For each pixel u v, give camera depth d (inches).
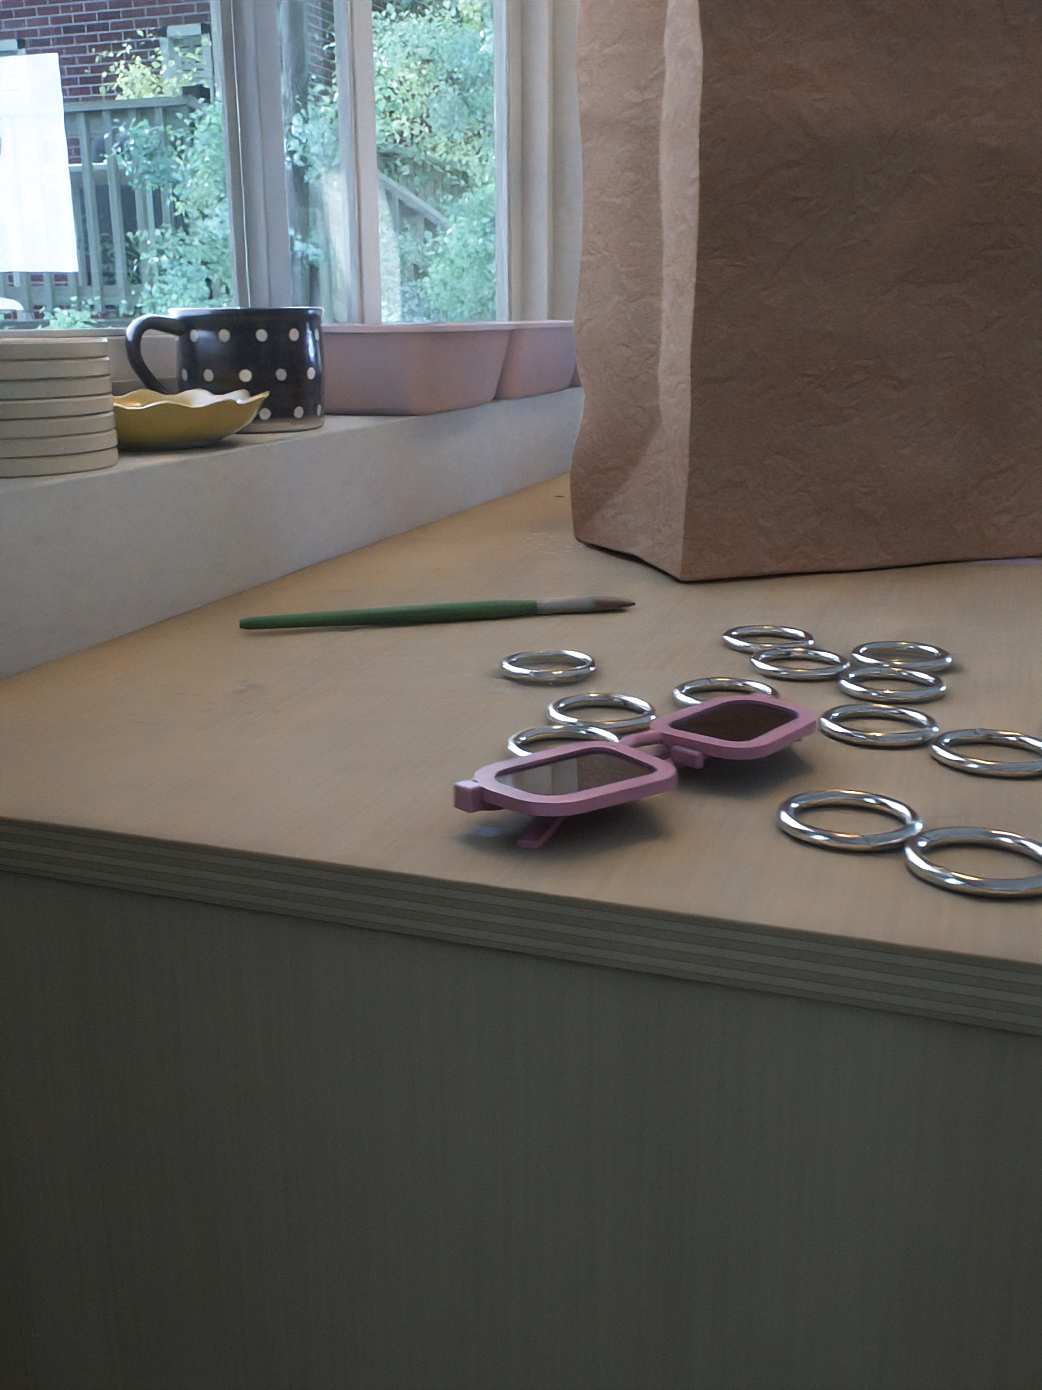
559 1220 15.17
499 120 59.63
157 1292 17.67
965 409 31.07
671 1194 14.58
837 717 19.60
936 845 15.01
